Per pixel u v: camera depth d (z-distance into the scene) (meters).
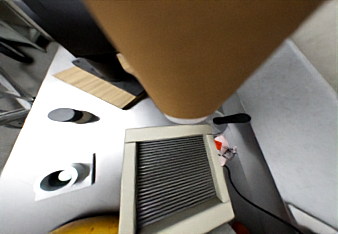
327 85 0.110
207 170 0.142
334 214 0.104
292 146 0.134
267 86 0.159
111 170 0.157
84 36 0.089
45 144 0.144
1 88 0.748
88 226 0.113
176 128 0.137
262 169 0.196
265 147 0.166
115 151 0.168
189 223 0.101
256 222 0.201
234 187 0.207
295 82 0.128
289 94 0.134
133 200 0.094
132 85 0.199
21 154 0.132
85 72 0.186
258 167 0.203
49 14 0.070
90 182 0.140
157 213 0.105
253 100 0.182
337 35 0.115
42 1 0.066
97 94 0.178
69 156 0.147
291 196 0.137
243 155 0.236
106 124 0.180
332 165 0.104
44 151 0.140
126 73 0.195
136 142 0.117
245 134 0.229
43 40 0.990
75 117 0.143
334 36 0.117
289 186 0.139
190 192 0.122
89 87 0.178
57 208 0.125
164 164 0.126
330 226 0.105
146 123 0.205
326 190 0.108
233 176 0.224
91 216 0.132
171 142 0.144
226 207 0.119
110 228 0.116
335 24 0.116
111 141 0.172
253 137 0.210
